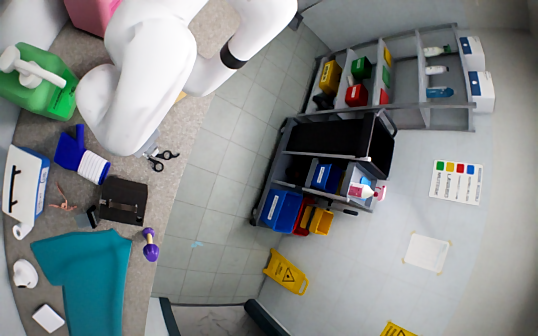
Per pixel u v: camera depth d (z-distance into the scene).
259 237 1.934
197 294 1.606
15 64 0.095
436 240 0.929
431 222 1.002
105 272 0.464
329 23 1.815
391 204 1.295
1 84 0.116
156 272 1.382
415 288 0.915
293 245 1.925
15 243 0.259
